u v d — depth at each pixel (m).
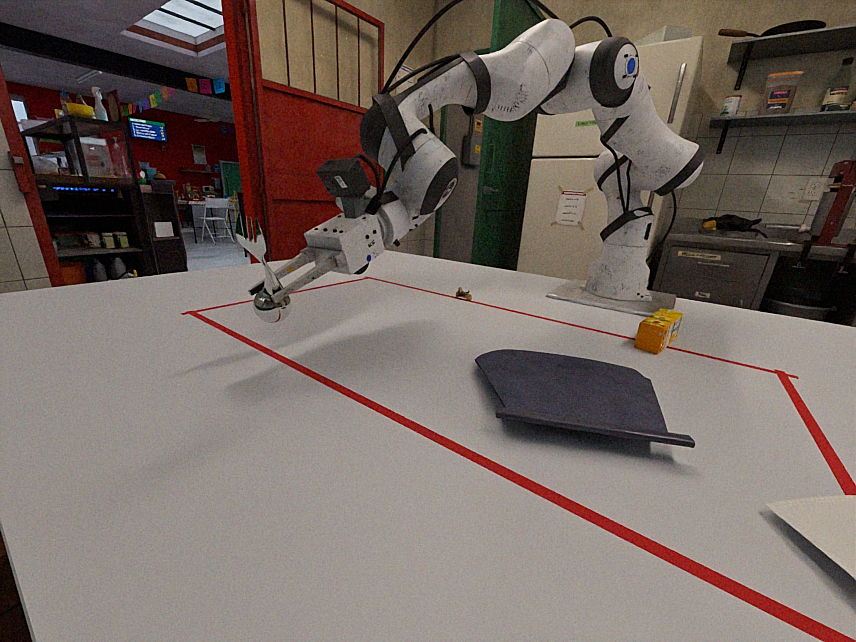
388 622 0.211
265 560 0.243
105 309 0.706
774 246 1.656
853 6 1.682
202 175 9.566
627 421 0.381
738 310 0.951
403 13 2.605
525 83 0.588
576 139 1.885
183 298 0.801
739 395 0.501
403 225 0.609
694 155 0.782
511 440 0.381
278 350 0.566
